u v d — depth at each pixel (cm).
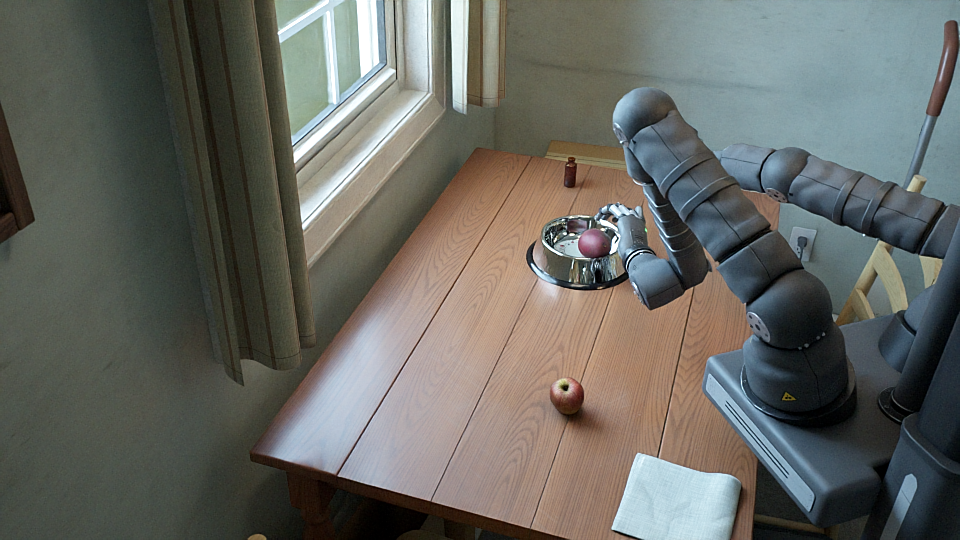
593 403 155.8
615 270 186.6
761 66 249.2
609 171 229.1
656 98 131.8
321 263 177.6
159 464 135.0
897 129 246.5
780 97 252.0
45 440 109.5
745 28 245.1
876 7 231.8
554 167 230.5
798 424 129.6
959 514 114.3
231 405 153.1
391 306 178.7
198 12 107.3
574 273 184.8
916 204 139.5
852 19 235.2
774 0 238.8
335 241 182.2
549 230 194.8
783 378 125.8
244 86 110.4
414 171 220.2
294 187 124.6
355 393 157.0
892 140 248.5
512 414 153.2
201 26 108.1
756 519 206.9
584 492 138.8
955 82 235.3
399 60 213.4
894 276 190.9
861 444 126.9
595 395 157.6
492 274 188.9
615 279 186.6
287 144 120.7
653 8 250.2
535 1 259.9
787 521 206.0
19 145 96.6
